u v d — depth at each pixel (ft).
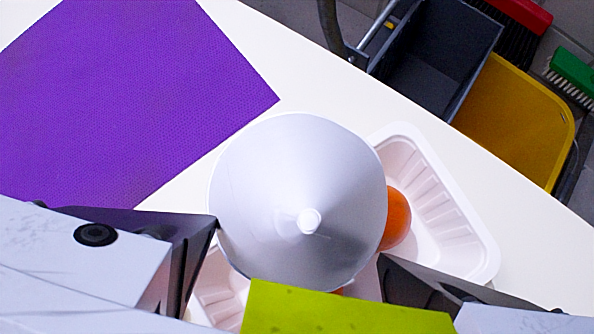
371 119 0.918
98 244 0.210
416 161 0.780
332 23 1.510
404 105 0.924
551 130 2.703
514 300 0.310
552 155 2.546
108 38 0.993
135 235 0.231
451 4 2.173
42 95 0.961
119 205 0.883
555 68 2.786
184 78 0.954
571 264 0.821
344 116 0.921
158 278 0.214
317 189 0.229
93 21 1.011
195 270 0.372
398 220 0.705
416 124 0.912
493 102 3.004
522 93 2.708
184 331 0.166
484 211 0.859
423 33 2.583
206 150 0.908
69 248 0.199
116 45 0.986
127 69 0.967
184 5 1.007
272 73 0.953
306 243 0.222
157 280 0.213
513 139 3.183
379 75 2.360
